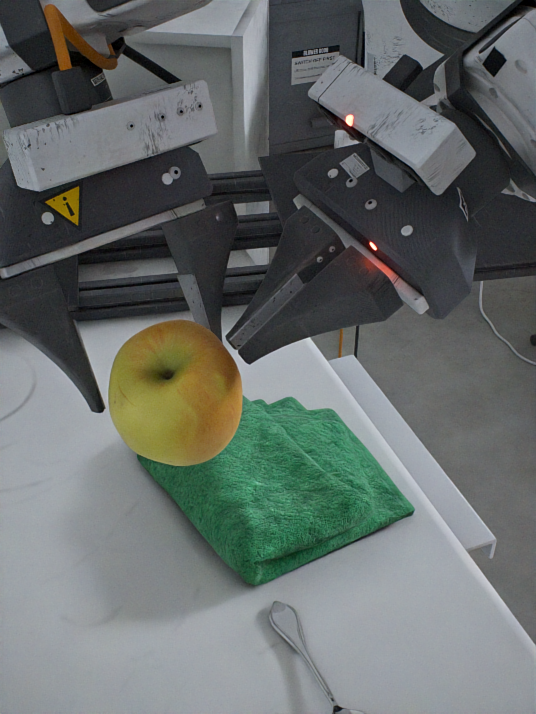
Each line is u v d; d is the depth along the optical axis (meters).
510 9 0.433
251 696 0.606
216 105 1.987
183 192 0.453
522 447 2.014
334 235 0.460
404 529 0.720
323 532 0.674
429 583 0.678
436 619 0.654
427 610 0.660
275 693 0.608
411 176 0.406
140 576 0.684
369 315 0.443
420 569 0.689
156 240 1.019
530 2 0.441
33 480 0.762
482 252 0.974
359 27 2.978
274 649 0.634
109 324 0.935
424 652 0.632
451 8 0.523
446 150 0.393
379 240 0.433
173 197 0.450
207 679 0.616
